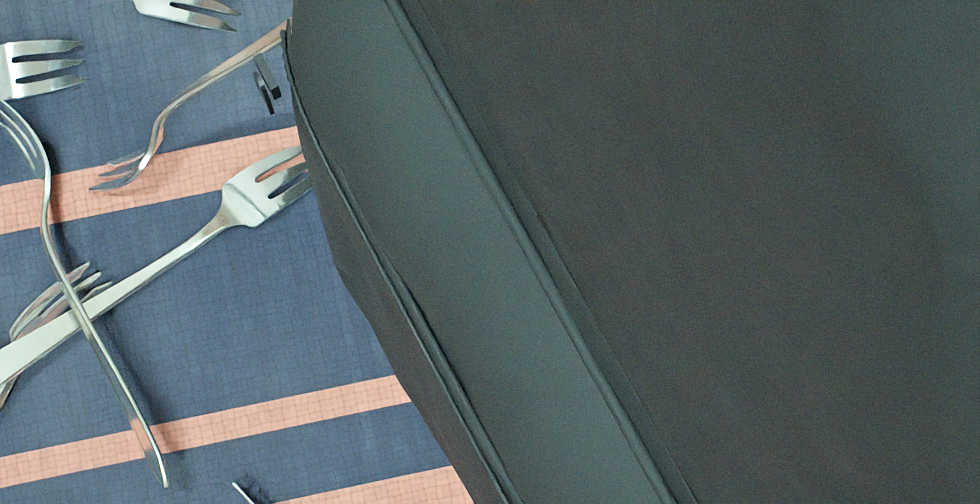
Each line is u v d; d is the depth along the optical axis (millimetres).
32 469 598
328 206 517
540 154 382
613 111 322
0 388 592
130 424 602
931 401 248
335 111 455
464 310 437
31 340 593
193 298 612
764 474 340
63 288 592
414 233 443
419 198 440
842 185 244
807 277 272
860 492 295
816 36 229
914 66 211
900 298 243
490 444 446
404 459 599
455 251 437
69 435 601
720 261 304
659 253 335
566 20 321
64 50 626
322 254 615
